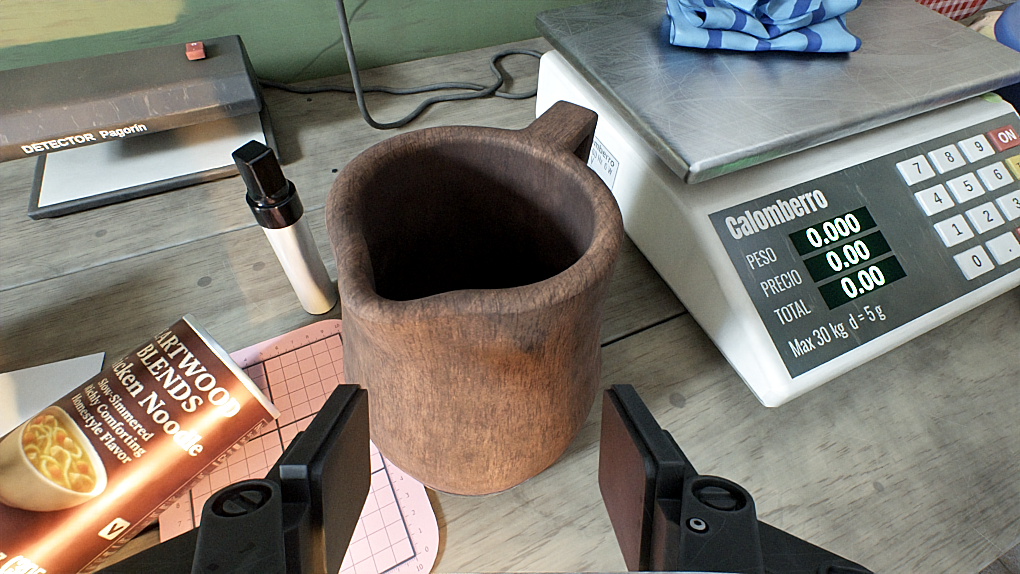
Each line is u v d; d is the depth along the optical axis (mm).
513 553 265
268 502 85
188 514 267
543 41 611
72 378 314
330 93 523
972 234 345
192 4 448
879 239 330
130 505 226
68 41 430
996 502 292
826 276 312
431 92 532
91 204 399
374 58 554
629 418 115
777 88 344
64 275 365
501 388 175
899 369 345
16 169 432
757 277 302
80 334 335
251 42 490
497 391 176
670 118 316
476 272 292
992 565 1045
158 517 269
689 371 337
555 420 207
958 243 343
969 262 337
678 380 332
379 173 193
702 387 330
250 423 259
